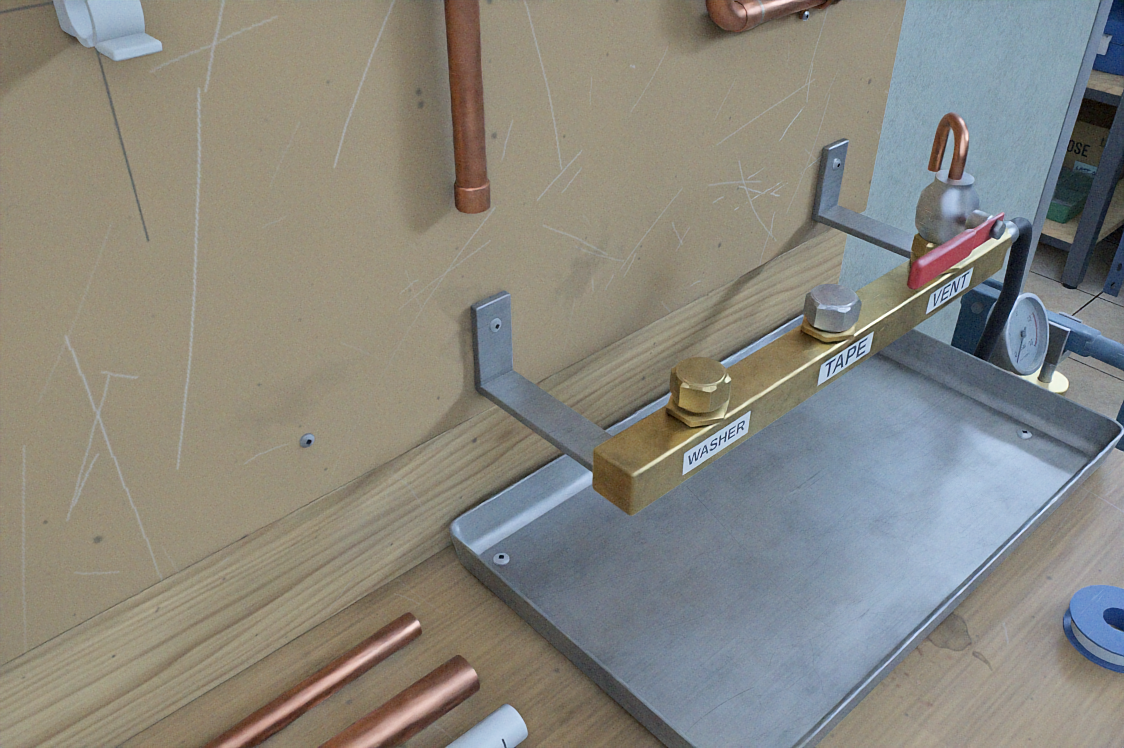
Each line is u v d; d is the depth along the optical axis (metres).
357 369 0.494
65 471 0.410
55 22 0.335
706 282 0.671
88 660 0.475
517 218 0.523
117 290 0.391
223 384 0.444
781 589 0.592
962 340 0.948
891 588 0.592
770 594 0.589
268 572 0.530
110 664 0.485
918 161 0.878
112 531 0.438
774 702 0.528
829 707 0.525
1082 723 0.521
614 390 0.674
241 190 0.409
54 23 0.335
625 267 0.604
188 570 0.492
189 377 0.430
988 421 0.721
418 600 0.591
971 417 0.725
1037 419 0.717
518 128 0.496
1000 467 0.680
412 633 0.558
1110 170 2.248
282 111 0.406
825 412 0.730
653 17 0.527
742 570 0.604
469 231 0.504
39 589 0.426
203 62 0.375
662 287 0.639
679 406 0.489
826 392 0.750
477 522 0.616
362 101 0.429
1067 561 0.614
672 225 0.618
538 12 0.473
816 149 0.692
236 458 0.467
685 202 0.616
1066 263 2.408
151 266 0.396
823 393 0.749
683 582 0.597
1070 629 0.569
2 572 0.410
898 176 0.865
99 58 0.349
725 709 0.525
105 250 0.381
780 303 0.776
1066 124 1.070
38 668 0.457
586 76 0.513
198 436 0.447
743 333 0.758
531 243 0.539
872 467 0.681
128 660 0.491
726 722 0.518
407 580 0.603
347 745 0.488
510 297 0.538
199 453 0.451
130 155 0.372
